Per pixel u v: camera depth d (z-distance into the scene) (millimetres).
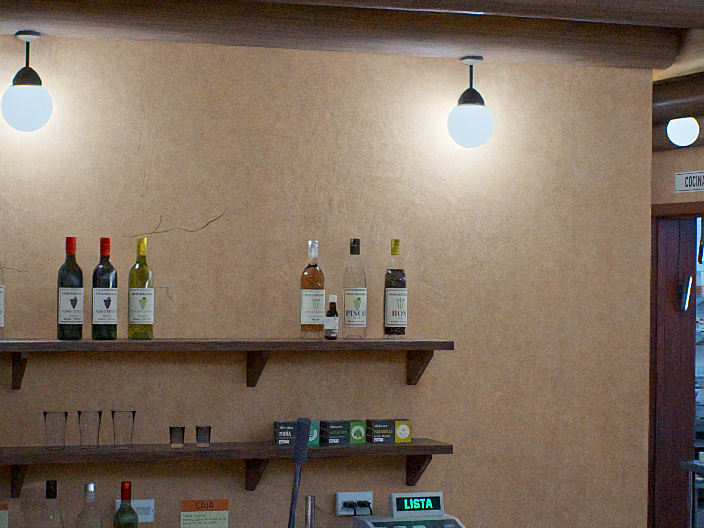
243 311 5401
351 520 5520
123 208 5276
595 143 5800
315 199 5477
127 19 5119
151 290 5163
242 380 5400
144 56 5295
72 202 5224
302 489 5466
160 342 5089
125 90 5276
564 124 5762
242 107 5398
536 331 5730
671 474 9999
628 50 5662
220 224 5376
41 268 5194
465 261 5646
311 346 5242
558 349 5757
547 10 4594
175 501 5331
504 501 5694
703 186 9393
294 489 3446
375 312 5544
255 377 5339
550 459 5749
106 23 5102
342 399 5509
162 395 5317
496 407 5684
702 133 9079
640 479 5859
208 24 5200
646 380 5866
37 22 5042
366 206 5533
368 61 5534
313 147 5474
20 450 5060
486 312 5671
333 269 5498
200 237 5355
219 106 5374
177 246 5331
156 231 5309
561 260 5760
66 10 5055
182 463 5338
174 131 5327
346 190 5511
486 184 5670
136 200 5289
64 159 5216
